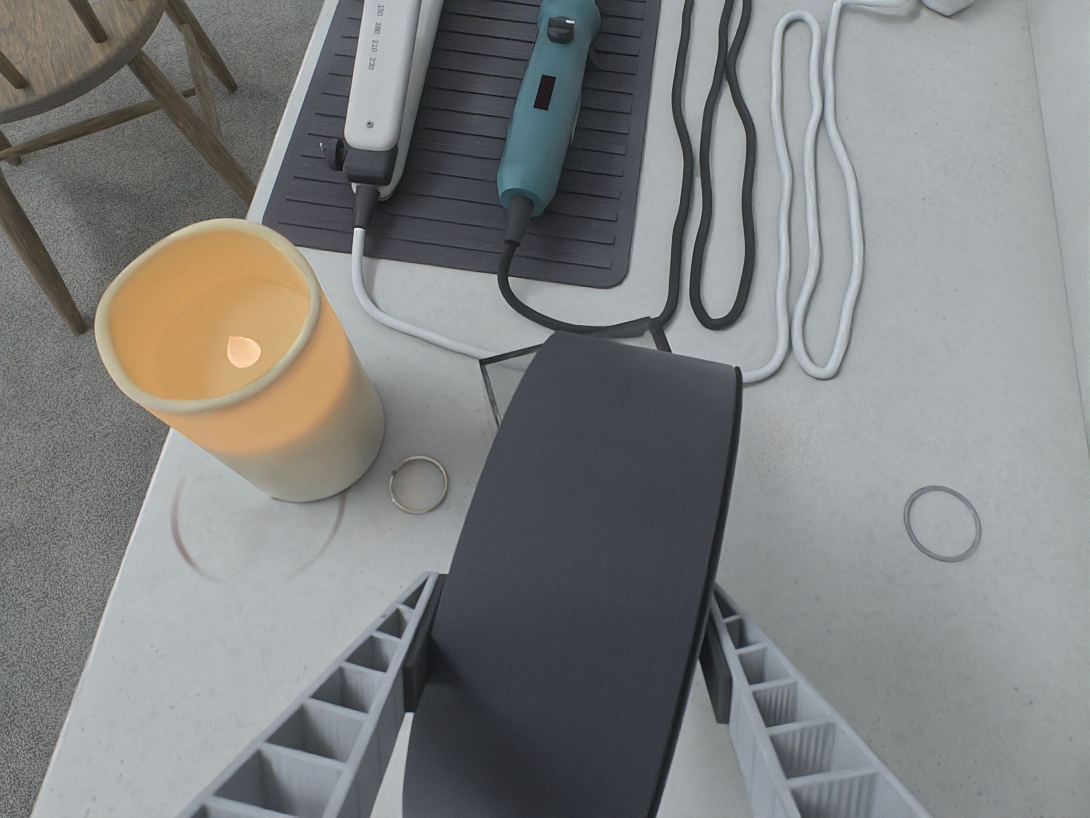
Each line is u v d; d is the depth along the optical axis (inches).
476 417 14.48
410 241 15.82
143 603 12.99
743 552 13.64
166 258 10.27
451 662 4.82
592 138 17.00
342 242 15.76
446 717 4.86
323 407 10.85
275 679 12.59
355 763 3.58
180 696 12.45
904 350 15.31
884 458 14.41
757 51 18.32
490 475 5.12
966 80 18.16
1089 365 14.82
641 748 4.59
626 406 5.52
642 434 5.31
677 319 15.43
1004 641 13.18
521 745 4.77
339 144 15.75
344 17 18.18
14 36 34.50
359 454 13.10
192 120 40.81
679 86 17.53
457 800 5.05
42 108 33.42
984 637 13.20
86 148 53.14
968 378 15.11
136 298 10.17
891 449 14.48
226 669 12.63
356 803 3.55
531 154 14.59
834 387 14.95
